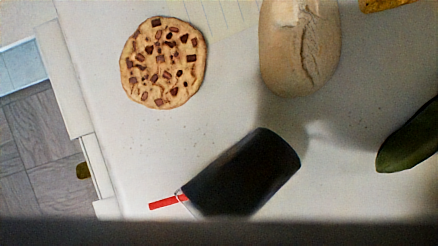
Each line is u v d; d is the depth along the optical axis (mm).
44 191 1345
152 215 324
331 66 237
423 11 249
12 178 1355
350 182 287
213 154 301
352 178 286
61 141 1282
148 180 317
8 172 1351
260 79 279
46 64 323
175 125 300
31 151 1312
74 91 325
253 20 269
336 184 289
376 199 287
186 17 277
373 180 283
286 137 287
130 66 282
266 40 245
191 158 305
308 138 284
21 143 1311
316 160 287
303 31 227
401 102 266
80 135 334
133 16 284
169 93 282
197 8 274
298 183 294
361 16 256
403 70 260
